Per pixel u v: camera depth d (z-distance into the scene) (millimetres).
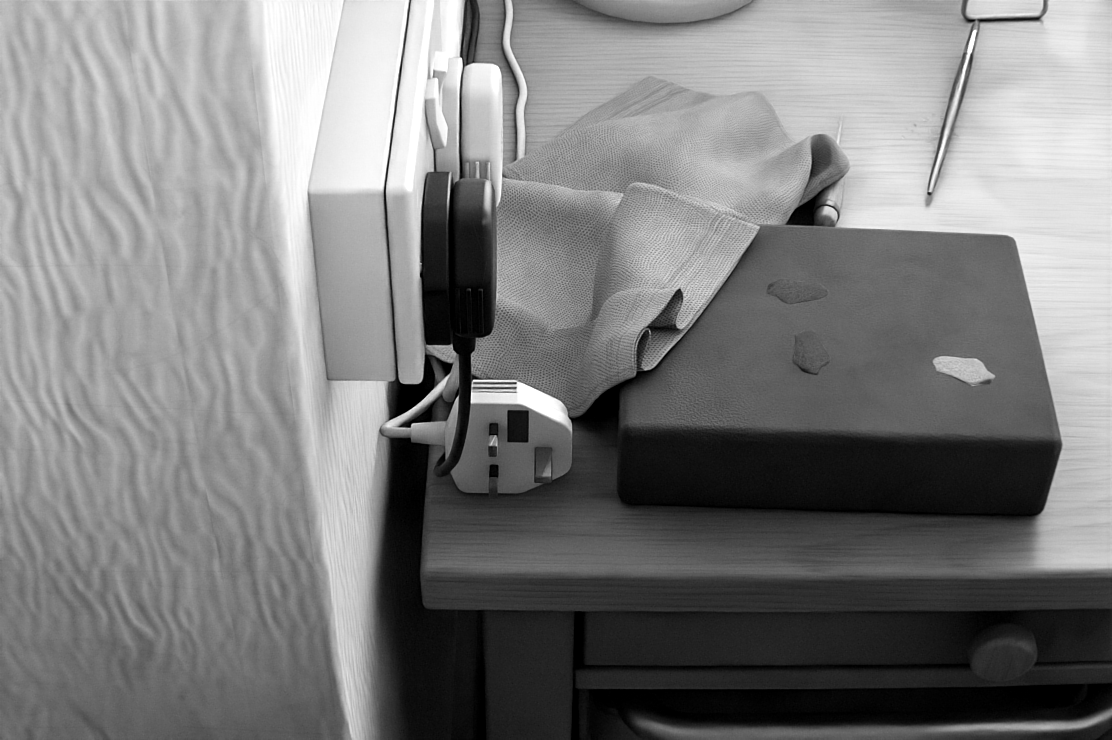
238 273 526
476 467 797
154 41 469
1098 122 1027
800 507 796
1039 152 1003
